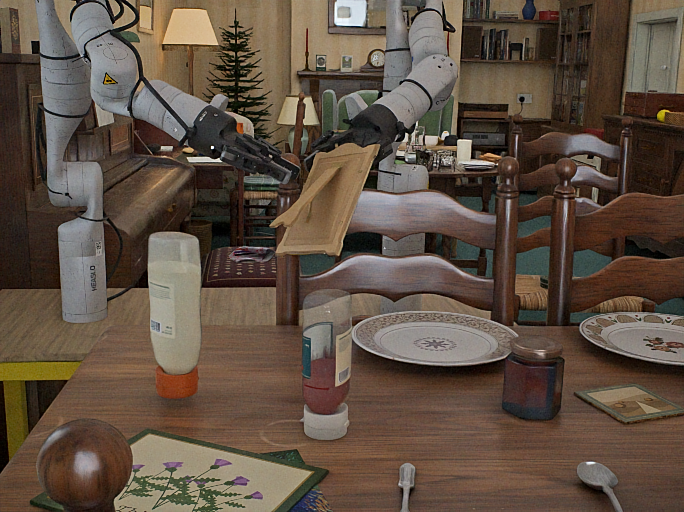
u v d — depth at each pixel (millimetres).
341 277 1477
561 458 948
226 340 1332
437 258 1486
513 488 877
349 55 7707
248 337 1349
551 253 1468
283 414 1052
